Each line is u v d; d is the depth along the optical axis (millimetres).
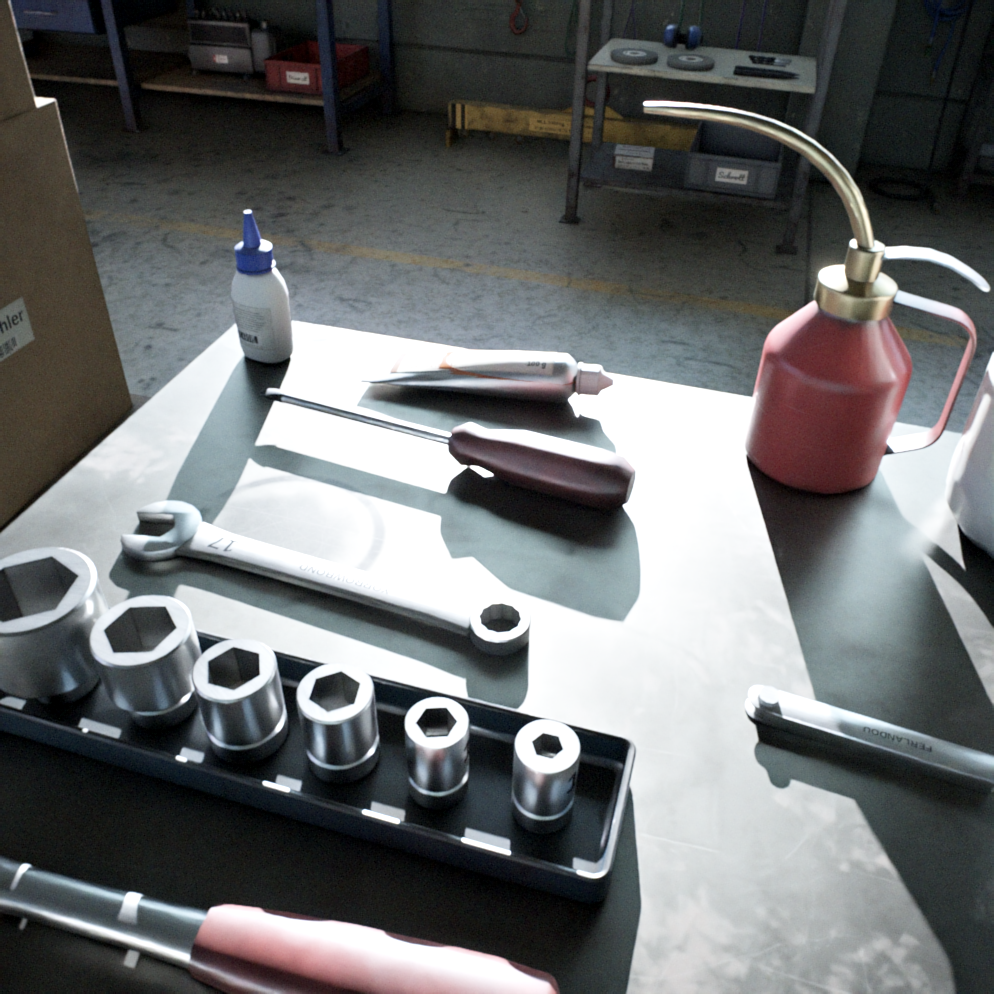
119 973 287
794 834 334
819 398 463
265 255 554
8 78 1393
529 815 322
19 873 296
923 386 2320
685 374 2332
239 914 283
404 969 268
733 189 2936
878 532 474
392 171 3508
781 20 3555
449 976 267
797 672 396
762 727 372
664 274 2815
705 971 293
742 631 415
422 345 619
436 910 308
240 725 332
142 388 2213
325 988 265
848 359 455
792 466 492
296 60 3914
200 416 544
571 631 413
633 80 3847
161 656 331
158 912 287
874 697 386
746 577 444
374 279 2732
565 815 325
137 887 311
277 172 3471
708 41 3675
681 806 342
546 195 3339
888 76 3564
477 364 558
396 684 363
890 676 396
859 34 3208
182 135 3821
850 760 360
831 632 416
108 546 450
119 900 289
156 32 4310
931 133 3640
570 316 2572
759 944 301
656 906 311
